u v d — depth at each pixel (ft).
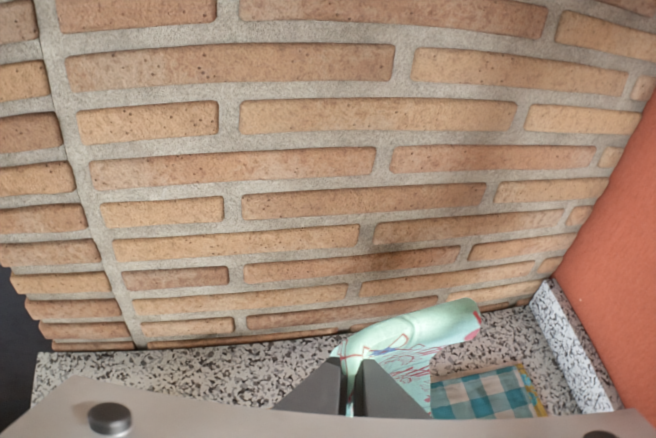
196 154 1.130
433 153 1.265
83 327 1.518
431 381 1.677
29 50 0.847
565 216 1.628
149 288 1.427
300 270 1.503
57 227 1.175
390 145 1.235
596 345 1.615
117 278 1.386
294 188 1.275
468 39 1.049
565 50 1.111
